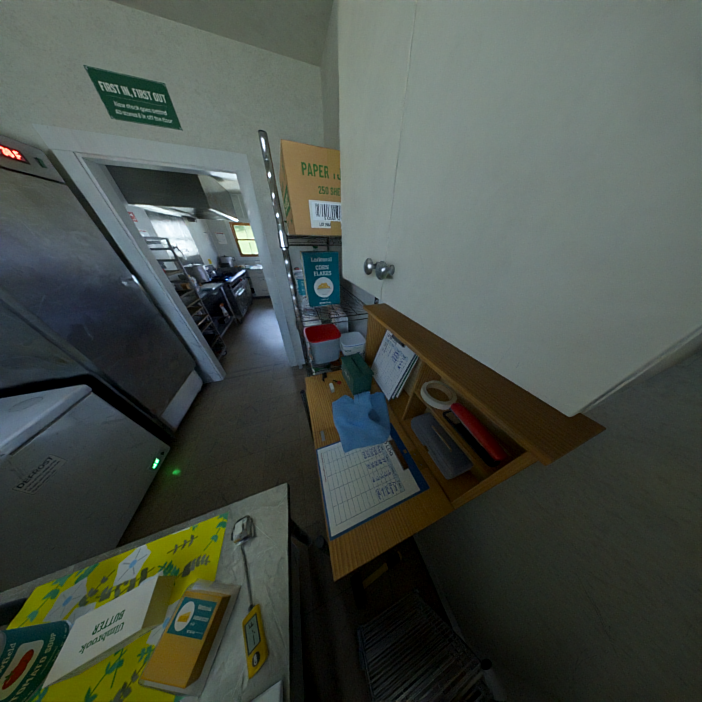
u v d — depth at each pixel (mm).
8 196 765
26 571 666
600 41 91
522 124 124
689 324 83
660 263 87
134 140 1024
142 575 394
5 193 758
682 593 228
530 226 130
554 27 104
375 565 929
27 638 292
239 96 1068
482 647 627
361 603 802
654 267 88
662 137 81
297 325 777
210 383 2094
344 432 608
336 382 849
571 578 339
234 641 332
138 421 1246
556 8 102
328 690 669
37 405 816
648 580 252
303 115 1194
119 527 973
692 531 214
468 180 165
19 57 813
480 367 387
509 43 123
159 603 346
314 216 615
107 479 961
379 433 601
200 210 3534
